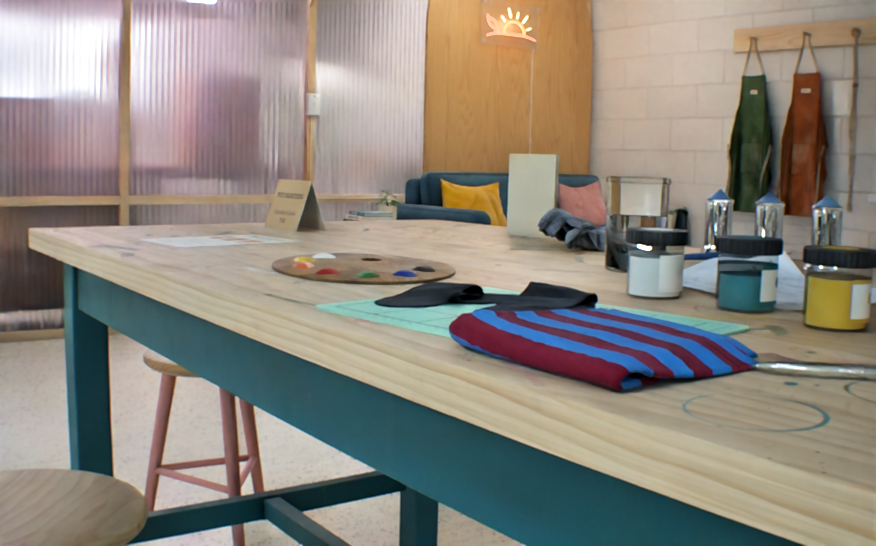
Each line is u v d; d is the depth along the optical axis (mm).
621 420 476
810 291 753
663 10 5793
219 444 2886
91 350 1595
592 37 6320
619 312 699
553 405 518
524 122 5970
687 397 516
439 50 5533
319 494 1940
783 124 5121
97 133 8557
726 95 5436
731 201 1334
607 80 6229
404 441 751
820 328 752
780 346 671
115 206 8733
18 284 4586
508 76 5857
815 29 4885
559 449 515
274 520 1825
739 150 5328
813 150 4906
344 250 1339
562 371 557
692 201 5692
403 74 8210
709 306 868
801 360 620
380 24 8485
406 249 1377
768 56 5173
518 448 636
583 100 6254
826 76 4871
